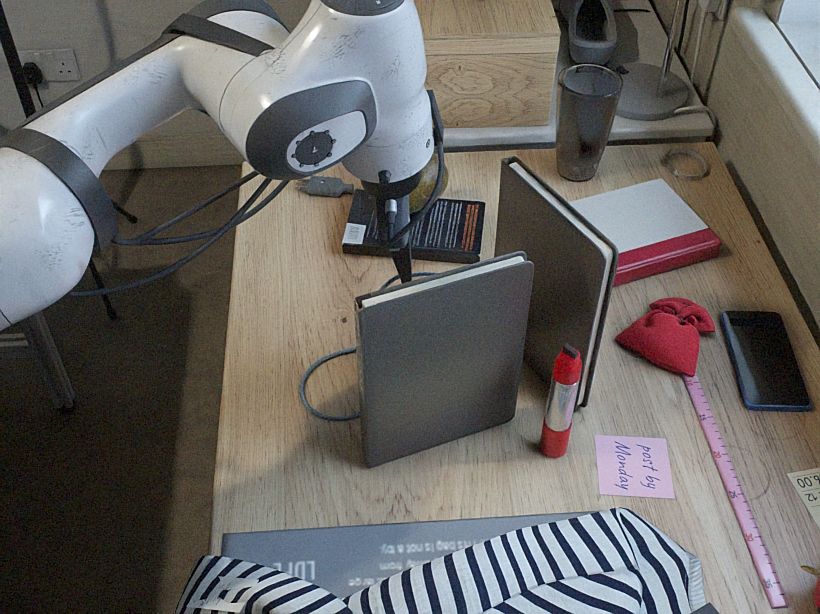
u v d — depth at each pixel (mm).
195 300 2235
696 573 901
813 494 967
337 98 724
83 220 702
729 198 1309
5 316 689
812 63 1198
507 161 981
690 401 1055
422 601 839
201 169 2595
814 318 1207
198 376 2068
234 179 2563
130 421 1981
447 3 1395
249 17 768
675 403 1053
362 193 1280
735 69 1414
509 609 854
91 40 2335
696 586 891
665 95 1476
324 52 715
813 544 928
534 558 884
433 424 981
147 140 2543
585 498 965
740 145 1410
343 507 958
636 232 1219
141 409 2003
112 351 2120
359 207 1261
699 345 1114
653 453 1004
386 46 726
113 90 753
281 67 719
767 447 1010
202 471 1892
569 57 1571
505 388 987
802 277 1234
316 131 726
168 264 2323
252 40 745
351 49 717
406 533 936
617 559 890
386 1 714
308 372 1080
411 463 996
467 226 1235
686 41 1612
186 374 2072
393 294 841
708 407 1046
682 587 890
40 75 2358
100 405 2011
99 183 707
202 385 2050
